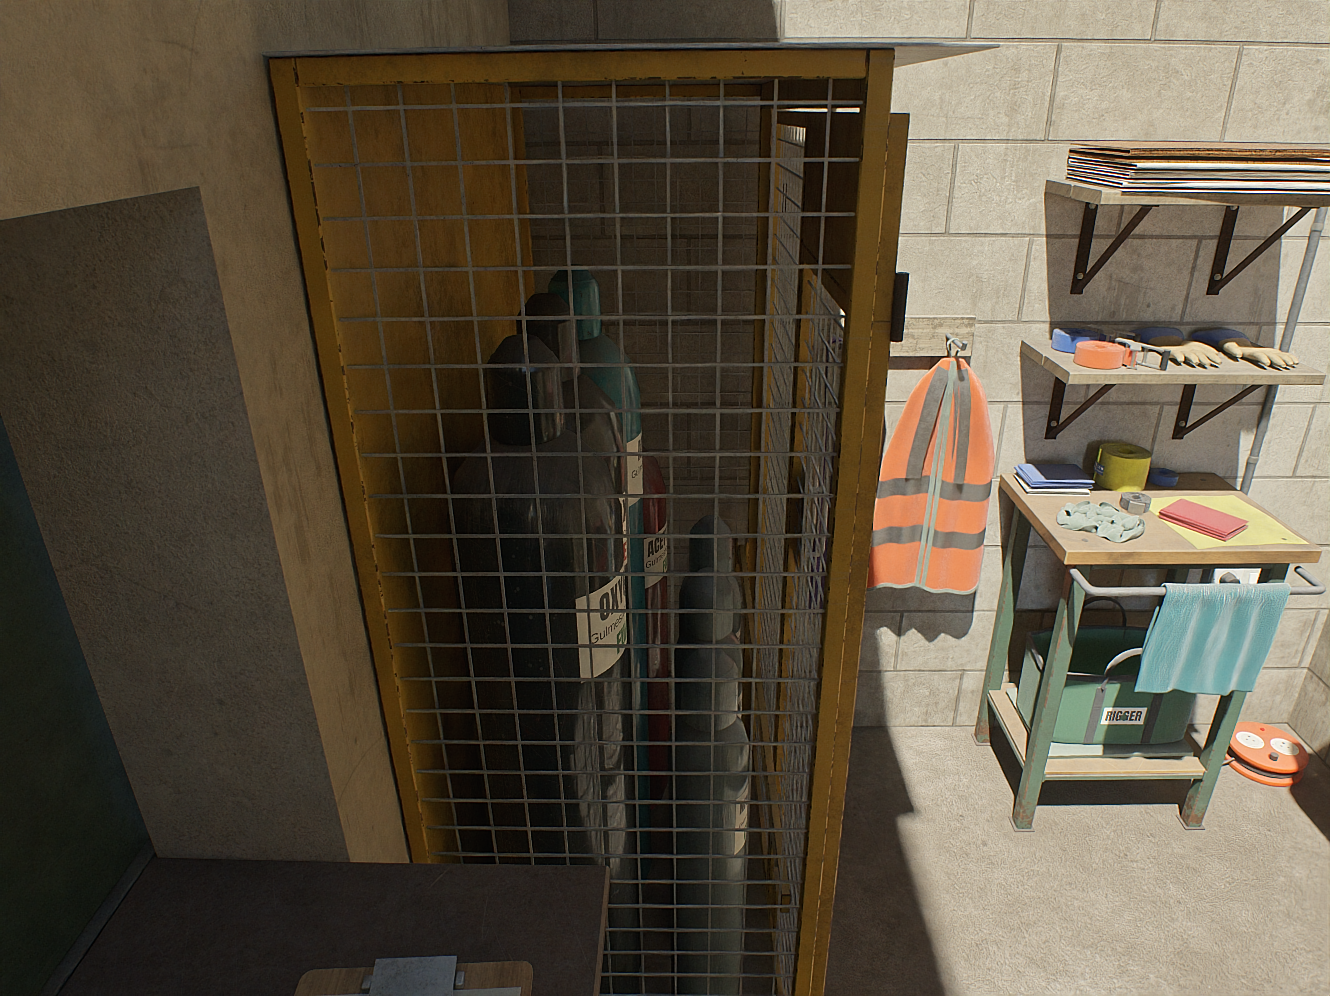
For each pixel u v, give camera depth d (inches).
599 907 35.59
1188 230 78.88
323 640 35.47
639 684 71.55
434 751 49.70
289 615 32.69
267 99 30.48
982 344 83.72
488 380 40.80
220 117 27.35
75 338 28.27
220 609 32.63
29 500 31.68
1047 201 78.07
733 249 80.34
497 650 43.25
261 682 34.04
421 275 33.60
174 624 32.96
